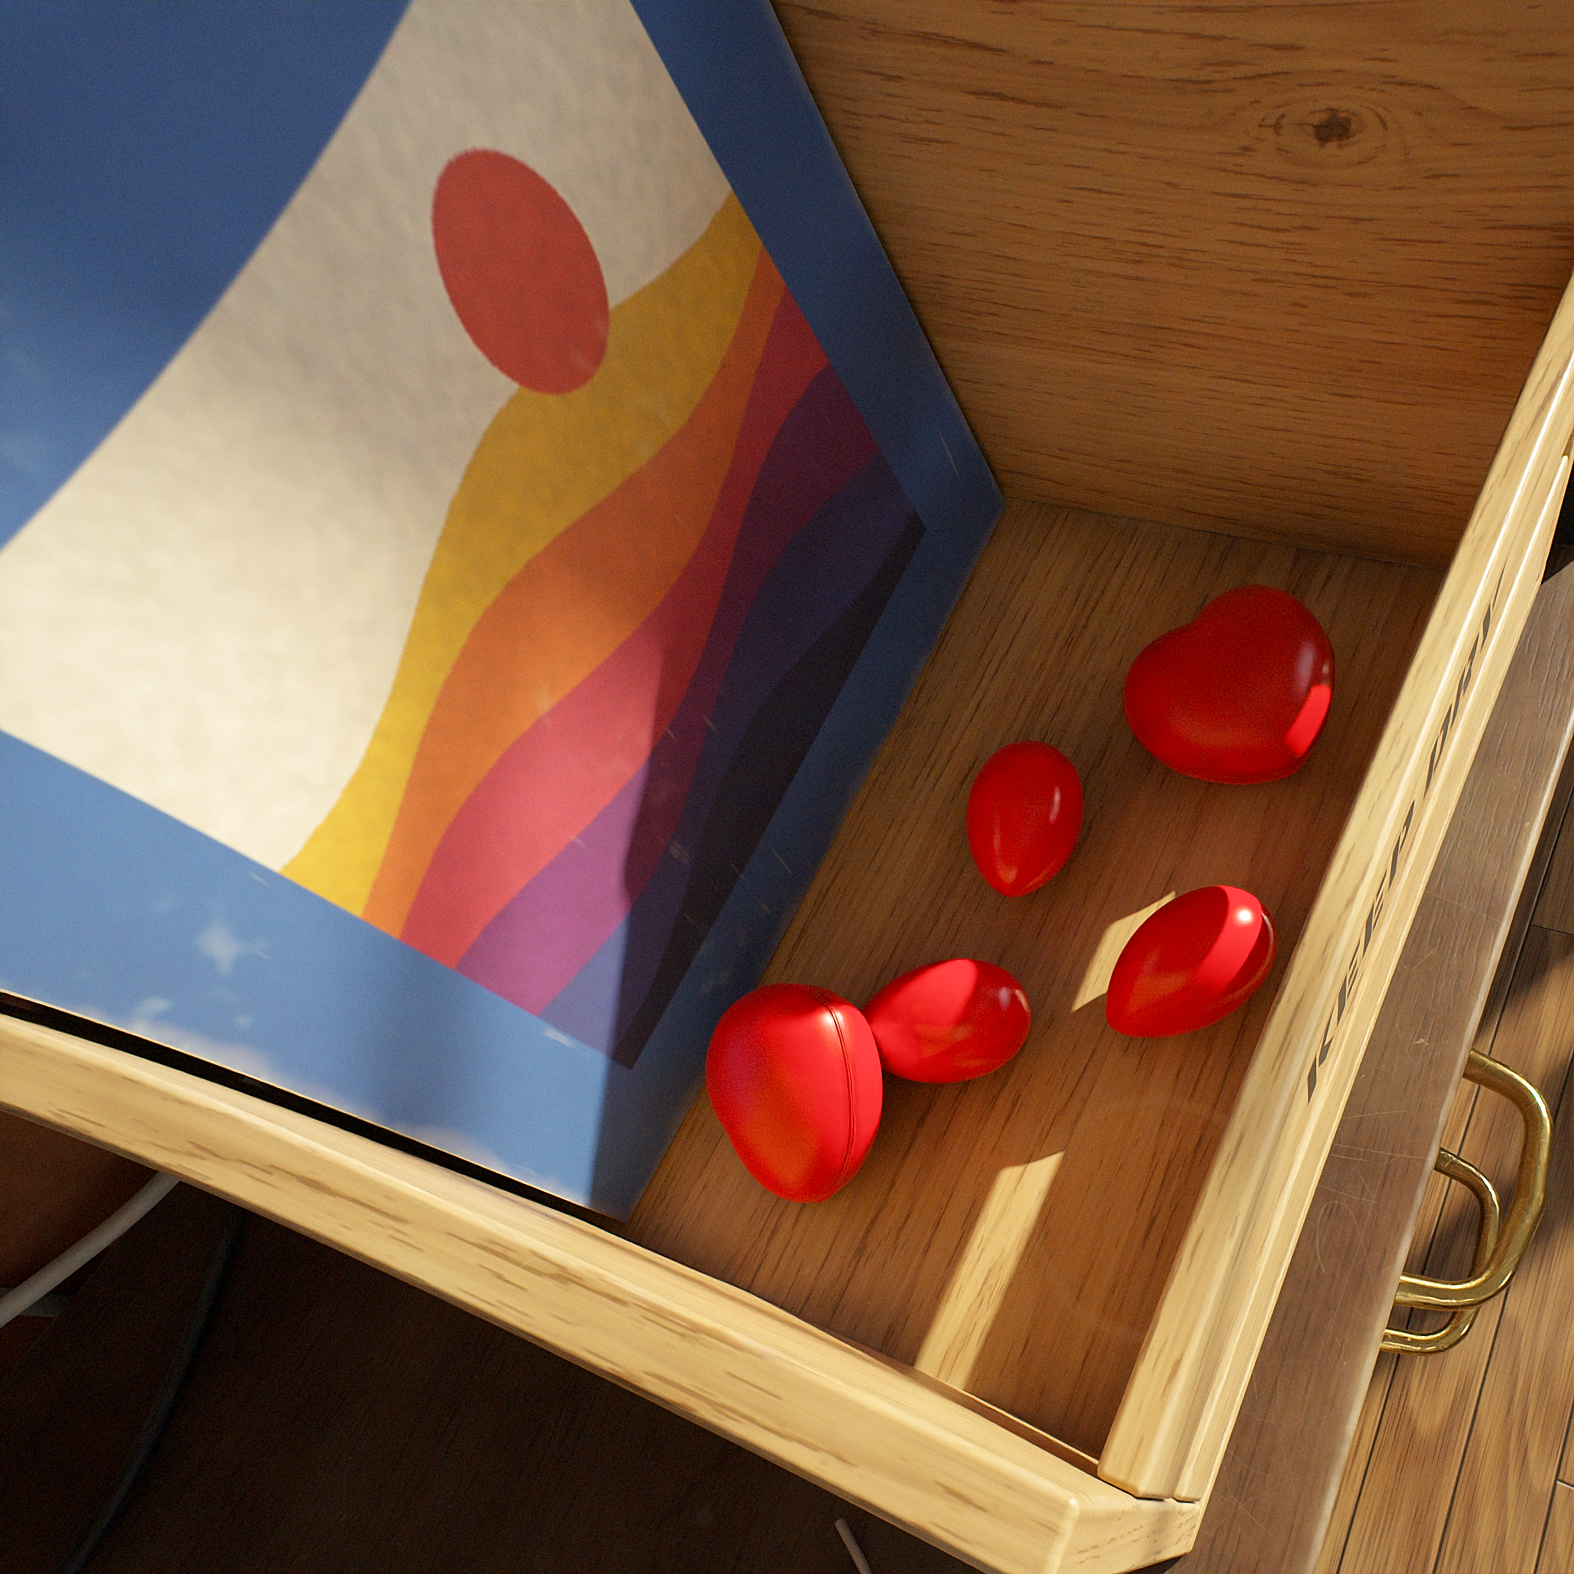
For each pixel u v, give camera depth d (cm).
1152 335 39.6
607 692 35.0
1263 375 39.2
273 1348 42.8
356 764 29.6
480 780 32.3
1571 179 31.1
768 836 41.7
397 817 30.7
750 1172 37.7
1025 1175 38.2
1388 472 40.7
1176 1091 38.2
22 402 24.1
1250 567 45.6
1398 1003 39.1
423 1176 25.0
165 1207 45.9
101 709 25.5
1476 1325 88.6
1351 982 28.5
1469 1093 95.1
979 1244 37.6
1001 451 47.2
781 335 37.6
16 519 24.2
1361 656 43.1
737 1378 18.3
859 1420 17.7
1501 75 30.0
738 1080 36.2
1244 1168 23.9
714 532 37.0
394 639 29.7
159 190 25.2
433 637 30.4
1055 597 47.0
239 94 26.1
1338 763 41.6
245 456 26.6
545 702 33.4
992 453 47.5
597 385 32.8
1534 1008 96.7
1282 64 31.4
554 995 35.8
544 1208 35.5
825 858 44.6
